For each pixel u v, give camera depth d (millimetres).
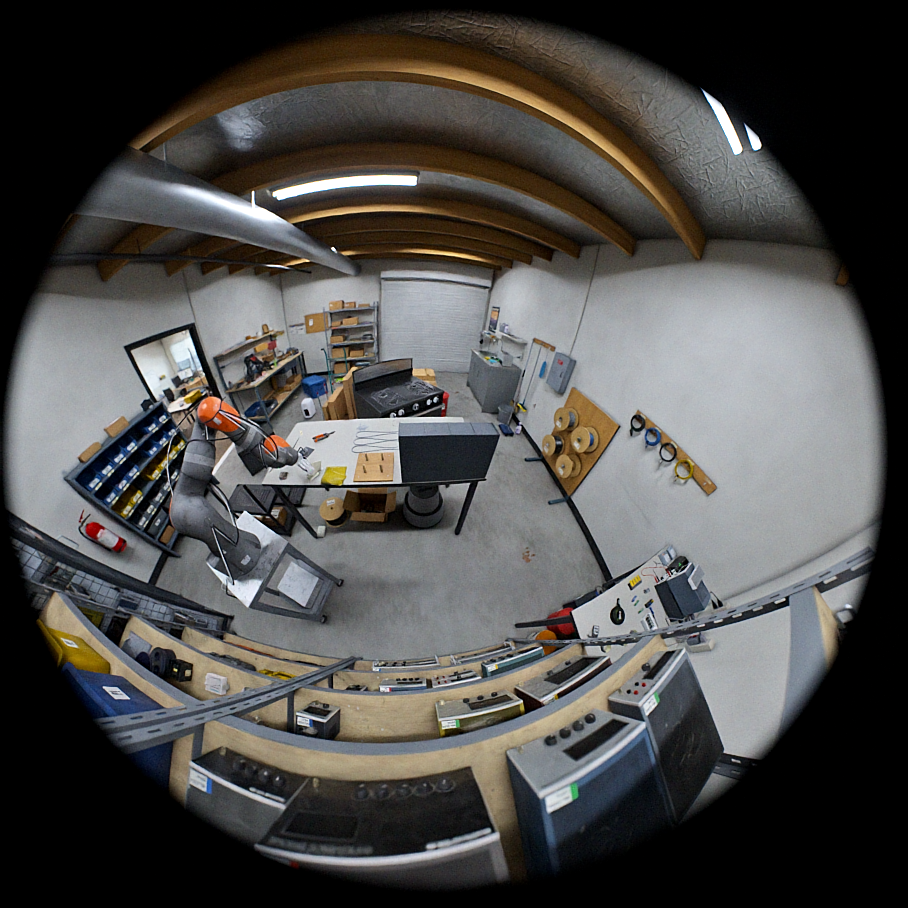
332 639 963
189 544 1020
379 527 1804
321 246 1343
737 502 402
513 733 135
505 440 3057
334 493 2017
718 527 503
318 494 1970
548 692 277
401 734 243
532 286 2370
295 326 3527
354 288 3328
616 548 1390
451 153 386
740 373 348
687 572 486
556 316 2061
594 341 1578
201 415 397
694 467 725
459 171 484
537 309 2411
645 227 477
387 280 3351
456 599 1368
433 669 653
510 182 530
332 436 1376
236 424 542
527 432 3139
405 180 656
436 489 1739
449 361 4950
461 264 3313
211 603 759
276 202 544
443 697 367
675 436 888
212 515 409
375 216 1247
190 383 2881
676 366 794
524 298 2661
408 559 1603
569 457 2115
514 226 1170
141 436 629
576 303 1664
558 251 1601
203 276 916
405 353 4636
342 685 503
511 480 2436
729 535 416
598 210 574
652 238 533
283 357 3020
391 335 4260
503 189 707
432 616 1245
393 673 611
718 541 481
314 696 285
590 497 1833
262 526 740
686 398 764
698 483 694
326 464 1164
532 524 1969
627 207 406
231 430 524
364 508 1920
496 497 2219
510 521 1988
